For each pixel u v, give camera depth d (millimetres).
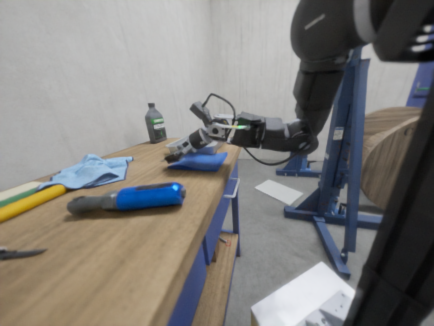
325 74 249
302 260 987
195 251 216
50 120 556
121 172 455
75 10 624
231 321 739
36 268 183
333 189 1137
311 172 1982
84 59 659
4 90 456
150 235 216
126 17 857
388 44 149
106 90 755
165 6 1196
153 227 231
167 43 1230
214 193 307
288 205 1512
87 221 258
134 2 908
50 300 149
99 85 722
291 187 1816
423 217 166
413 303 186
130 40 886
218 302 647
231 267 781
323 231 1117
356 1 168
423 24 162
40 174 534
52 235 234
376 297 225
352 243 862
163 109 1196
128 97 880
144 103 1001
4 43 454
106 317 133
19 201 297
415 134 160
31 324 133
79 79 642
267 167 2428
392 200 187
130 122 897
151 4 1046
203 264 331
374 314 232
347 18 184
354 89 834
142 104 984
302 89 275
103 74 739
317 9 207
